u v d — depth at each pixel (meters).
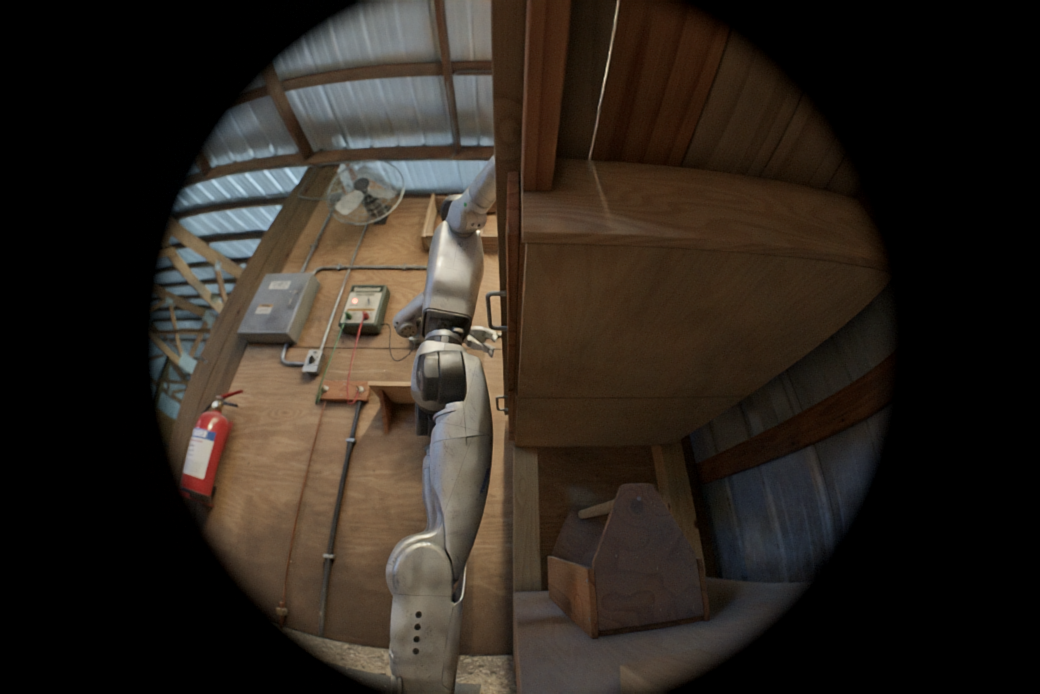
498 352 1.616
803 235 0.396
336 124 2.378
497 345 1.636
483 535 1.197
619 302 0.480
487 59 1.999
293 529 1.144
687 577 0.527
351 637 0.980
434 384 0.549
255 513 1.171
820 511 0.756
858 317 0.685
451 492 0.472
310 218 2.107
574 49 0.338
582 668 0.350
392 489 1.267
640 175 0.441
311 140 2.464
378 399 1.463
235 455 1.285
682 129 0.414
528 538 1.048
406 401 1.432
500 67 0.354
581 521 0.956
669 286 0.451
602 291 0.459
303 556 1.111
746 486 1.086
